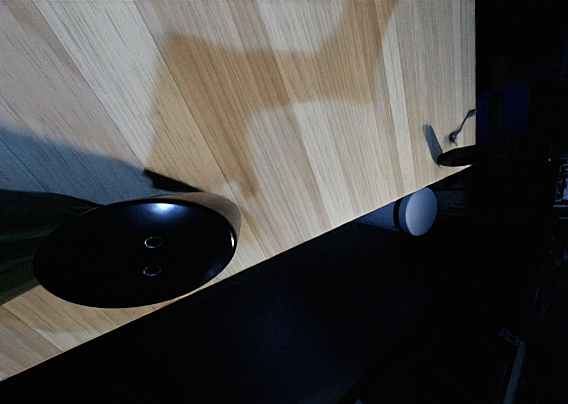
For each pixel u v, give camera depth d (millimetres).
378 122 173
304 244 1181
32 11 61
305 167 131
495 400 1395
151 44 78
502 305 1581
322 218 145
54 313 71
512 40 2218
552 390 1591
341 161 150
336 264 1377
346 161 154
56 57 65
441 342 1990
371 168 174
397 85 184
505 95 744
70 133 68
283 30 111
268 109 111
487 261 1638
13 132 61
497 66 803
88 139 71
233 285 943
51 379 583
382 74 169
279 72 112
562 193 2352
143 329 748
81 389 521
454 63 256
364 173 169
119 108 75
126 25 74
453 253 1877
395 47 175
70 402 489
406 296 2127
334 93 139
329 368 1461
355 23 143
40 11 62
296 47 117
